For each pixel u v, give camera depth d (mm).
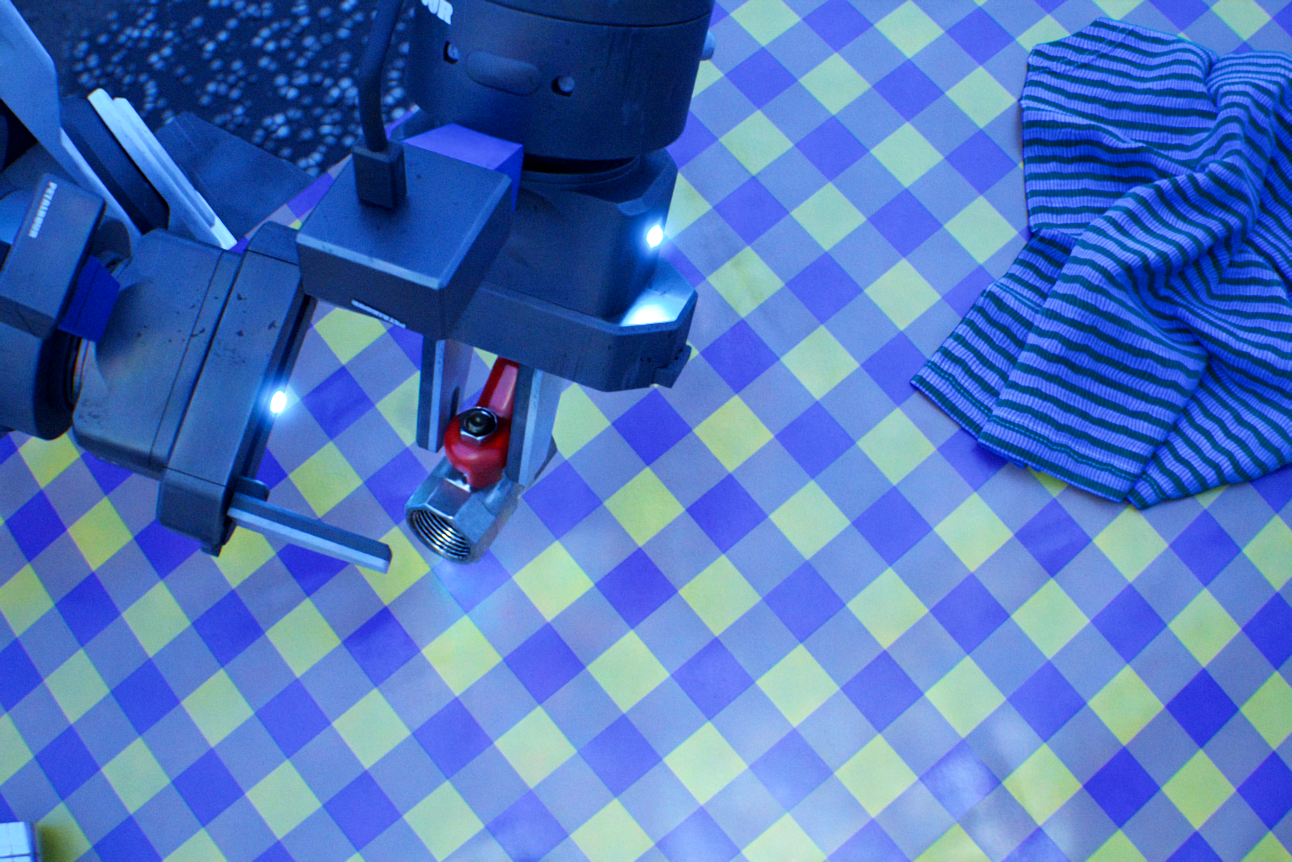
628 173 417
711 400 735
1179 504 711
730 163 773
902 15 798
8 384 450
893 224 760
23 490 732
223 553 719
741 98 784
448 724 691
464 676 698
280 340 479
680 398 735
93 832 678
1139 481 707
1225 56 760
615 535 716
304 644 704
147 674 701
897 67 788
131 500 729
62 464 736
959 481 718
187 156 1501
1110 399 710
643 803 678
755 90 786
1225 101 716
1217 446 706
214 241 1046
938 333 741
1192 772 672
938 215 761
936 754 680
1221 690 683
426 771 685
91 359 458
